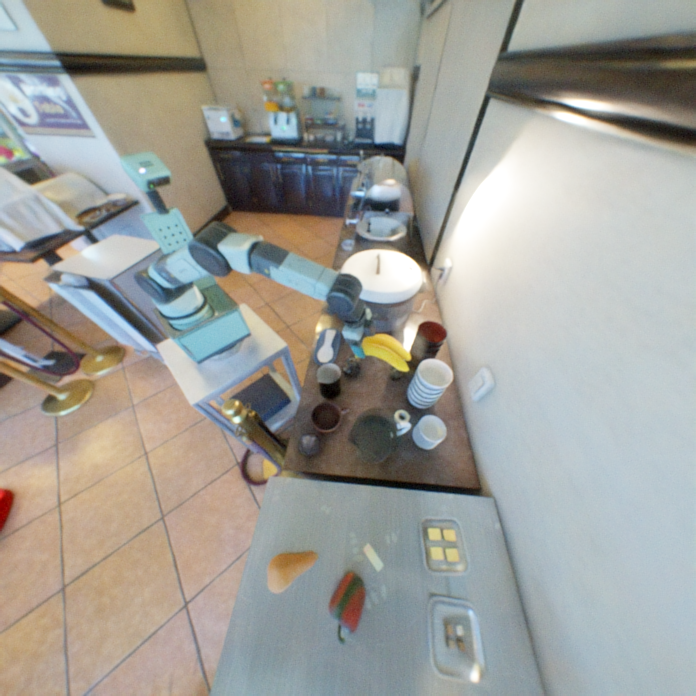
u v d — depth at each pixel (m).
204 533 1.269
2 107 1.929
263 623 0.520
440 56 1.666
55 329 1.633
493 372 0.741
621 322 0.389
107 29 1.981
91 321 2.260
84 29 1.829
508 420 0.651
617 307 0.397
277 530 0.624
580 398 0.449
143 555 1.207
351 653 0.497
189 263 0.569
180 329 0.806
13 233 1.618
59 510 1.320
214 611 1.090
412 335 1.169
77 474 1.433
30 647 1.012
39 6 1.581
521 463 0.589
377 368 1.037
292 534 0.620
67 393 1.716
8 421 1.629
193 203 3.104
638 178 0.381
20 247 1.622
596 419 0.417
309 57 2.979
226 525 1.293
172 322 0.816
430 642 0.499
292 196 3.668
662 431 0.327
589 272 0.452
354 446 0.823
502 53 0.808
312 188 3.554
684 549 0.297
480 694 0.468
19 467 1.450
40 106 1.901
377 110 2.831
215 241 0.501
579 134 0.498
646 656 0.325
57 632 1.040
